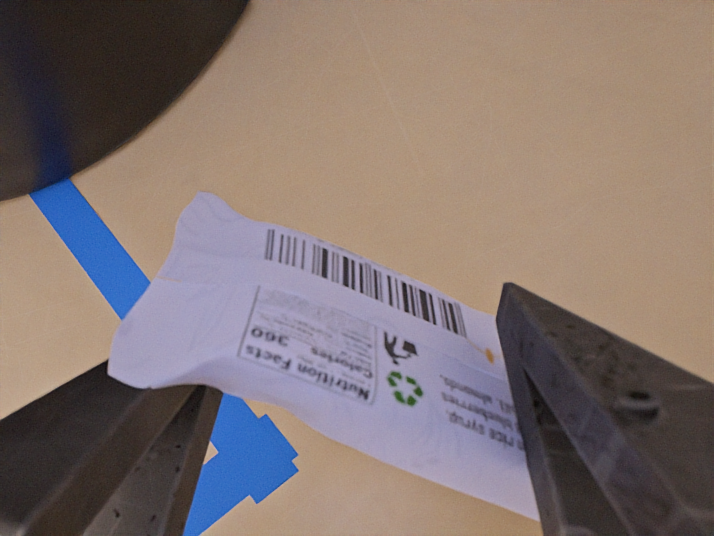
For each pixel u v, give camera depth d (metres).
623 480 0.063
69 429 0.079
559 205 0.190
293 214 0.221
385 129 0.216
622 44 0.194
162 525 0.099
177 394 0.097
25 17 0.178
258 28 0.243
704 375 0.168
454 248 0.198
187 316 0.099
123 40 0.205
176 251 0.110
